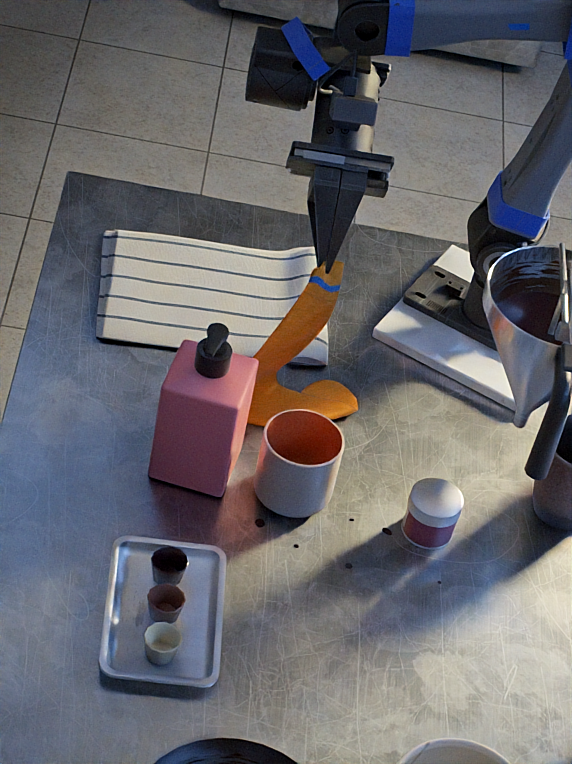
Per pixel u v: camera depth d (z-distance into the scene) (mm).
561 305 1817
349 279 2177
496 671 1817
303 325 1947
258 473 1883
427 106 4046
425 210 3791
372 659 1795
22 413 1921
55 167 3639
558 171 1972
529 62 4144
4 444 1887
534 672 1826
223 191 3697
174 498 1884
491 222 2021
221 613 1777
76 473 1880
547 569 1925
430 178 3869
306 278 2135
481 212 2064
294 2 4051
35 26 3947
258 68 1876
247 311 2093
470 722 1767
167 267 2116
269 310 2101
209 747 1614
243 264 2145
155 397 1978
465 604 1868
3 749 1639
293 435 1918
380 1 1838
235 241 2182
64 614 1755
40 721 1667
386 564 1883
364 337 2113
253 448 1956
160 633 1742
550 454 1793
